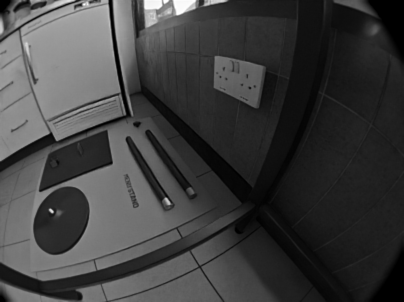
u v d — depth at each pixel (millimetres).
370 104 109
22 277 101
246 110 374
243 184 477
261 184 276
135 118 1019
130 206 512
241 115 397
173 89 739
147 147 762
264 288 291
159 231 445
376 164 118
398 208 68
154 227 455
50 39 441
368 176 136
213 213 497
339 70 139
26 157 737
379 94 88
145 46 902
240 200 522
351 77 124
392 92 63
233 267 355
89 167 634
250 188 451
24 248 298
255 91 270
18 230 346
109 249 385
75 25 480
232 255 384
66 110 741
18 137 608
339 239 196
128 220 470
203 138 642
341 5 72
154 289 310
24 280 101
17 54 352
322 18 76
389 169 93
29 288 99
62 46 513
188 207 512
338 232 200
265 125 335
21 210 427
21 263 243
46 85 580
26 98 540
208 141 613
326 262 225
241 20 255
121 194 550
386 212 94
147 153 728
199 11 370
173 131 876
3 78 355
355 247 152
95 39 599
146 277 336
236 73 293
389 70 54
